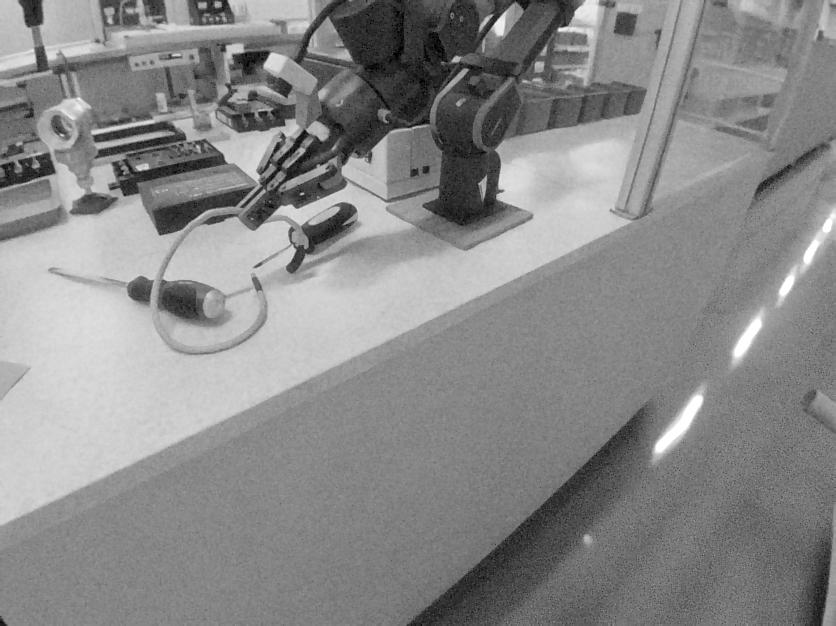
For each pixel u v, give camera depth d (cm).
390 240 56.7
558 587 114.3
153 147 80.9
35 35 49.8
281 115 97.1
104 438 30.3
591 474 143.9
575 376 85.9
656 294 96.9
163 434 31.1
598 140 102.2
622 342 96.6
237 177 62.5
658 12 221.7
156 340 39.2
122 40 288.5
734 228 122.8
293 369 37.3
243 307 43.9
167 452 30.6
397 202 64.5
